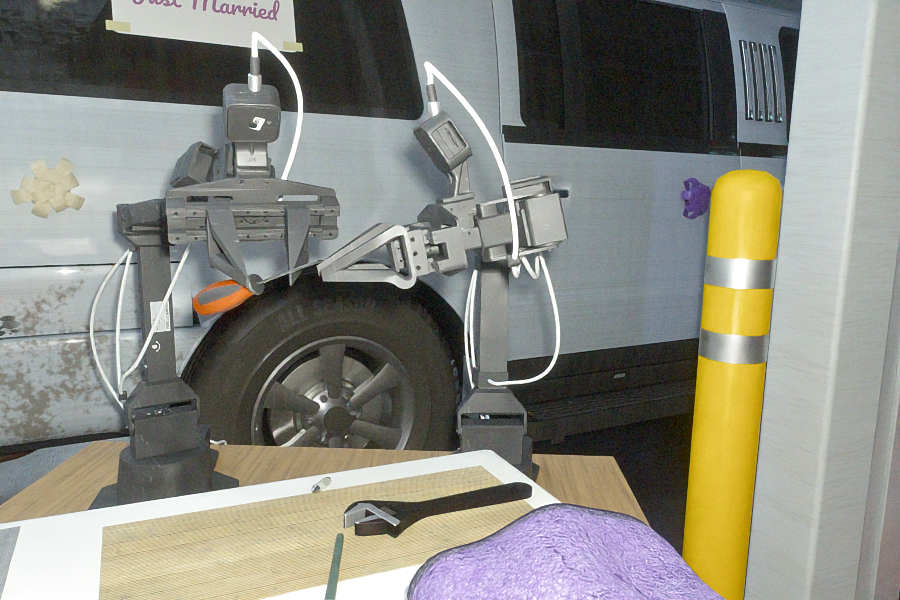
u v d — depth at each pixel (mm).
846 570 1383
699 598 458
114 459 1226
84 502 1062
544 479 1186
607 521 532
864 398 1324
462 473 797
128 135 1591
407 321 2009
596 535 502
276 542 636
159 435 1037
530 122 2147
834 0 1238
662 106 2413
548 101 2178
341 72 1854
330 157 1821
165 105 1639
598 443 2966
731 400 1222
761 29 2682
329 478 757
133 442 1027
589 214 2250
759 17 2694
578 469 1231
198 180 741
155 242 1011
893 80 1222
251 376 1812
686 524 1319
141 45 1620
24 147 1494
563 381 2344
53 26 1535
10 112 1483
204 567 593
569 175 2195
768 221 1174
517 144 2102
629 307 2395
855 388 1308
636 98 2355
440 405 2105
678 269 2488
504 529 518
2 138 1475
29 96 1508
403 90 1942
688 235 2483
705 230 2521
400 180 1918
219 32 1701
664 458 2818
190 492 1033
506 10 2104
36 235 1522
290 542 637
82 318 1588
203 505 707
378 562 607
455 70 2008
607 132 2278
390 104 1924
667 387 2509
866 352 1305
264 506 705
